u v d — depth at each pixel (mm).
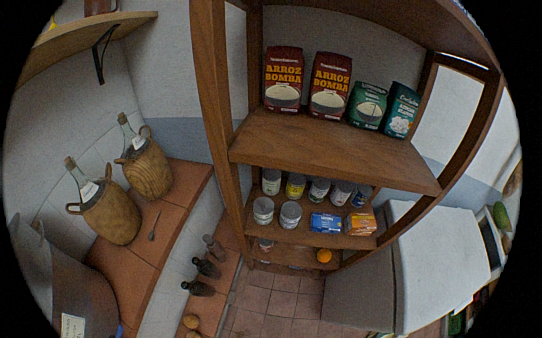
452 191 422
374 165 237
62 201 223
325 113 342
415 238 352
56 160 198
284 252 736
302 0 191
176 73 432
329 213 525
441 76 191
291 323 725
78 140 289
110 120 426
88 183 265
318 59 263
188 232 577
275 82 316
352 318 413
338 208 539
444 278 192
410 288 233
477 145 86
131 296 264
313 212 499
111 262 324
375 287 388
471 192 349
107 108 394
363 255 480
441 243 297
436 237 324
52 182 183
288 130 311
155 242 423
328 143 280
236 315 774
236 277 949
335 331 627
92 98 305
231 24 301
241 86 438
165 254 411
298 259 705
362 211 521
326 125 336
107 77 338
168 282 423
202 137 618
